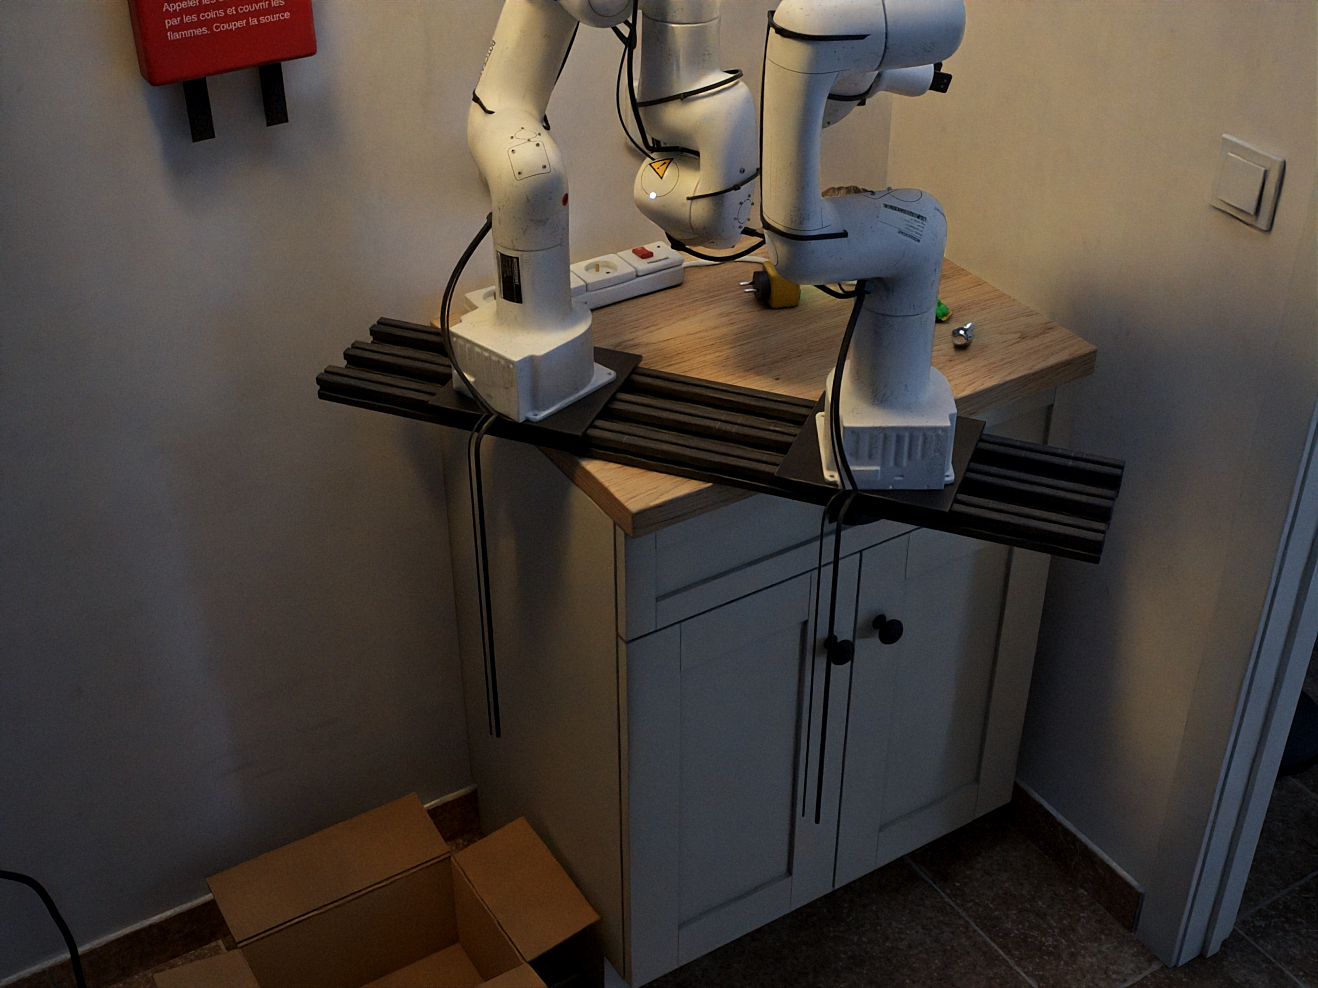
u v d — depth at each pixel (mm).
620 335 1983
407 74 1845
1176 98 1819
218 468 1962
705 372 1911
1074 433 2131
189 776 2165
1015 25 2000
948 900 2382
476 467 1735
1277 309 1786
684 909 2113
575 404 1783
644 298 2060
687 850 2055
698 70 1650
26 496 1847
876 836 2254
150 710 2080
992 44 2044
